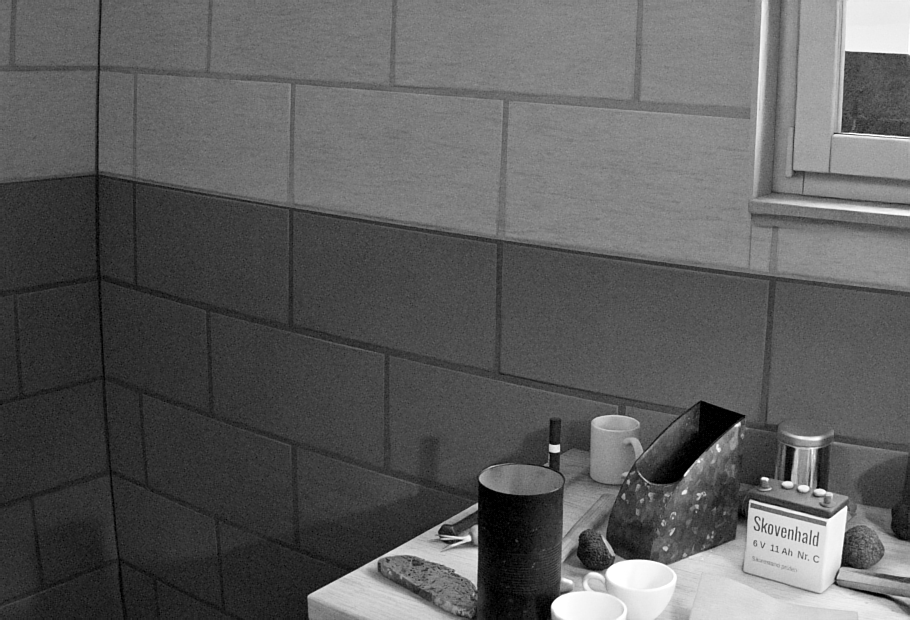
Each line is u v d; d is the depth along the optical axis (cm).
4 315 227.8
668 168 183.5
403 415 210.3
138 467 249.7
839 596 136.8
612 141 188.0
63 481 241.8
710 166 180.1
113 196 249.0
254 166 226.3
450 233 203.9
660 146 184.1
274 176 223.7
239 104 227.8
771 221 175.0
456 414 204.5
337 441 218.6
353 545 217.9
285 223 222.7
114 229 249.3
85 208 248.5
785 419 174.8
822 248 171.6
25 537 230.5
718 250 179.8
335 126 215.6
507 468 131.1
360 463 216.1
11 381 229.2
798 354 173.7
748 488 175.4
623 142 187.1
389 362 211.5
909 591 132.1
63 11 240.0
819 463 161.2
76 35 243.8
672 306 183.6
